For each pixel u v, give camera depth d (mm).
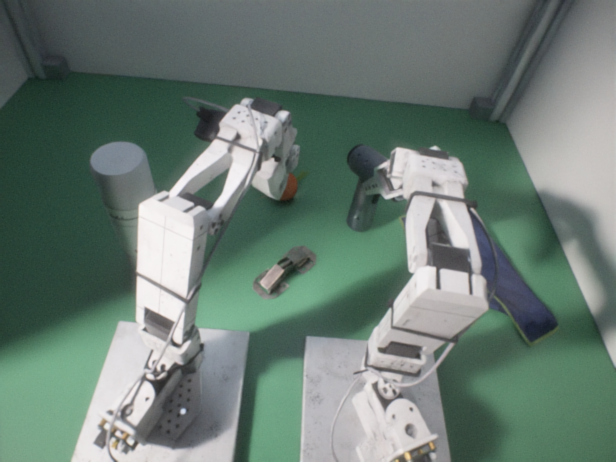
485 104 890
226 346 516
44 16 808
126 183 445
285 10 784
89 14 803
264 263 620
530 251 680
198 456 435
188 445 441
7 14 771
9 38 804
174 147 769
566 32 722
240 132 393
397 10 774
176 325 348
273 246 642
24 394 474
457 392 519
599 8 643
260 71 885
